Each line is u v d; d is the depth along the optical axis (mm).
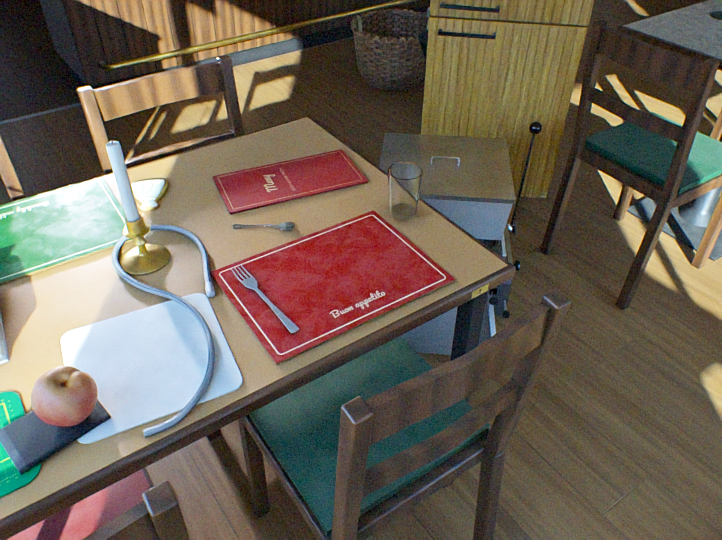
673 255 2356
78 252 1172
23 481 810
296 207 1297
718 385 1877
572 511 1566
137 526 664
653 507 1576
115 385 930
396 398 782
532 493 1603
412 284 1103
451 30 2255
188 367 957
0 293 1091
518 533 1522
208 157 1456
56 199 1309
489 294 2119
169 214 1277
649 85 3540
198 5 3394
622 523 1543
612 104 1886
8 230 1225
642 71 1741
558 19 2158
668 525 1541
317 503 1086
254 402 919
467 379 846
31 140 3037
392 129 3137
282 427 1206
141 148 2982
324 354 981
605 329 2055
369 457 1156
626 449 1705
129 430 873
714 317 2100
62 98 3400
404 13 3582
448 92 2402
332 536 1018
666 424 1768
